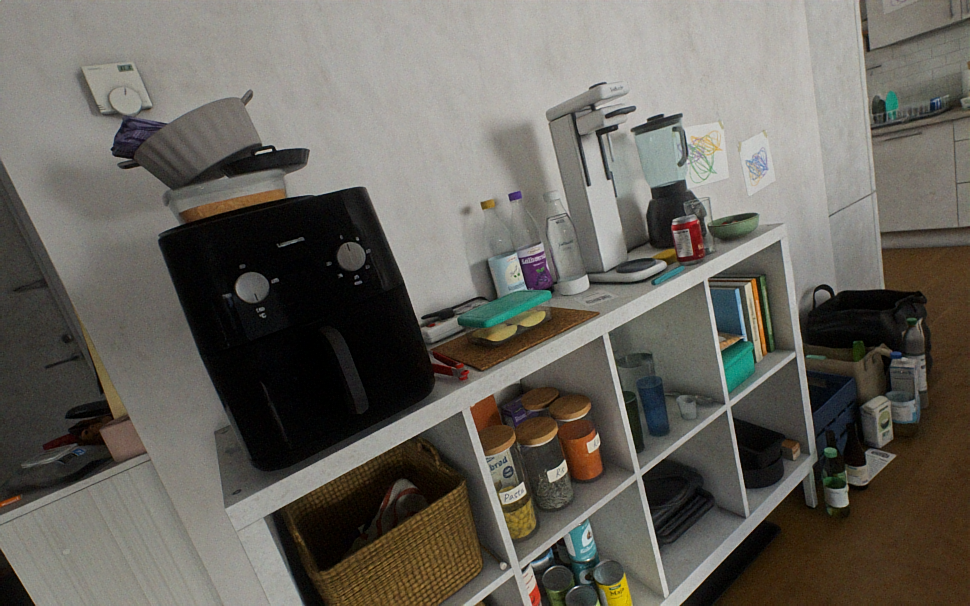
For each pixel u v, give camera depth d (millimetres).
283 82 1027
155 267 929
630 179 1579
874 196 2617
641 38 1569
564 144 1230
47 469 965
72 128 855
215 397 994
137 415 927
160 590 1047
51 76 836
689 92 1706
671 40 1643
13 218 2657
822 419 1661
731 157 1854
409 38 1165
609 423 1109
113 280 897
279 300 679
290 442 696
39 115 831
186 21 932
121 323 907
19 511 917
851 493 1591
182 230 629
